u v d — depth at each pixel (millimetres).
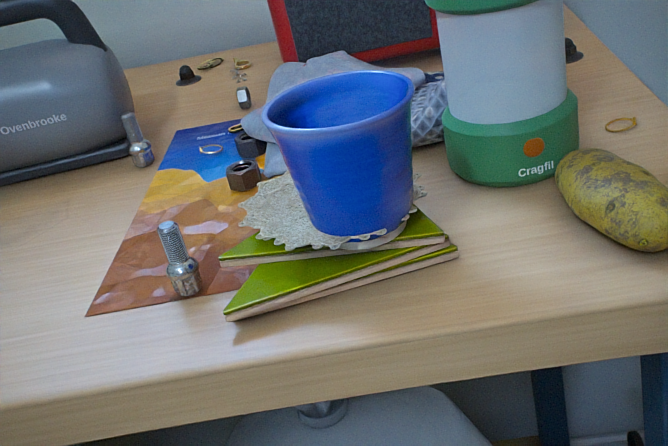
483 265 444
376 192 414
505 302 411
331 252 455
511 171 506
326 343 411
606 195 426
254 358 414
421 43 749
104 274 526
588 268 422
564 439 1199
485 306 411
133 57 986
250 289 443
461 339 403
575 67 676
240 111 756
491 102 491
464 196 519
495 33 468
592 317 396
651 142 531
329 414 820
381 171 408
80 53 667
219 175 630
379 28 737
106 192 647
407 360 410
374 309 428
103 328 468
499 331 400
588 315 395
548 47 480
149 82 901
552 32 478
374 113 456
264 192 503
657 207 410
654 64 992
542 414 1175
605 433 1300
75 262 550
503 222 480
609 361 1226
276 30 748
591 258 430
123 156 703
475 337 402
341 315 430
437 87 572
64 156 698
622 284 405
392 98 441
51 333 476
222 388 419
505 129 494
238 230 541
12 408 425
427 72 701
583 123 578
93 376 429
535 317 398
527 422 1290
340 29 737
